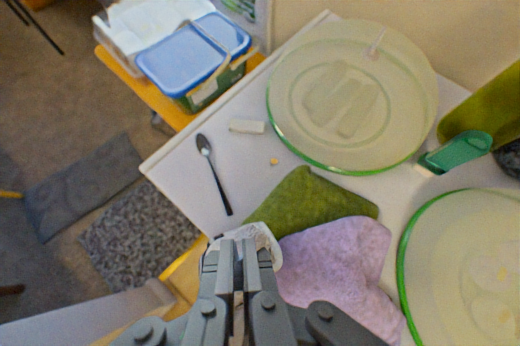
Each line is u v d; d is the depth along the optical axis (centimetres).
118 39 65.5
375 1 48.7
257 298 7.9
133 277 107.8
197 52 57.1
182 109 60.5
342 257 25.5
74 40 162.7
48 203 119.8
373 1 48.9
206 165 37.8
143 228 116.2
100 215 117.6
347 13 54.5
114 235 114.6
